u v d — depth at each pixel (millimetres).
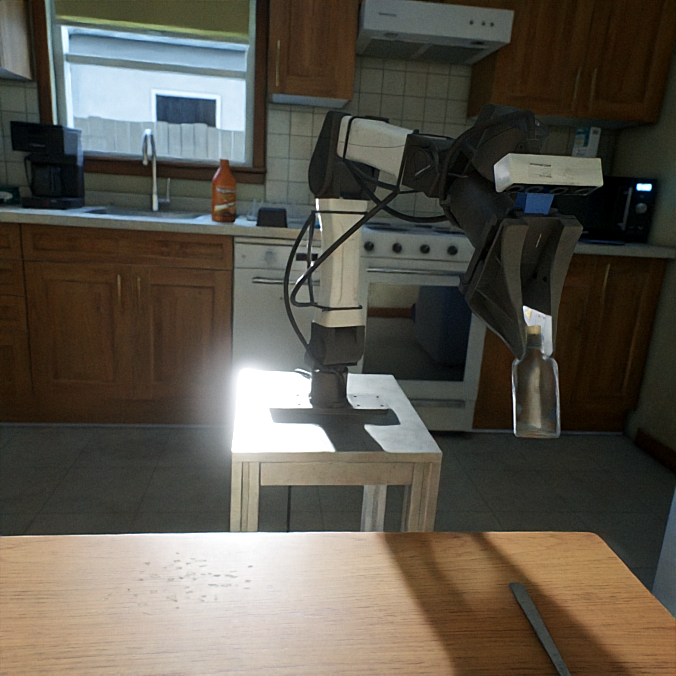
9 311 2299
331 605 500
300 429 877
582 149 2627
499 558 579
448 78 2790
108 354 2387
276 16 2360
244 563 546
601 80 2568
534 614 500
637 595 541
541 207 516
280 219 2294
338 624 479
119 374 2408
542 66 2521
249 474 805
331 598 508
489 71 2574
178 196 2803
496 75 2509
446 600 515
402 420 936
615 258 2507
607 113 2602
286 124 2766
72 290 2303
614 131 2941
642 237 2652
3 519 1831
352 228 692
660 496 2244
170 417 2548
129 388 2428
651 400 2613
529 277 562
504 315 535
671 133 2553
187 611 483
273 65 2405
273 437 844
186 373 2438
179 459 2274
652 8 2509
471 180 599
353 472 825
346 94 2464
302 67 2422
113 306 2334
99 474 2128
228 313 2390
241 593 507
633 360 2643
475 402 2615
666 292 2541
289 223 2553
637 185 2586
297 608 494
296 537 590
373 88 2766
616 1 2490
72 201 2476
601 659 464
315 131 2788
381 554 573
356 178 784
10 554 540
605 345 2610
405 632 476
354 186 862
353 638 466
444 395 2533
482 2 2429
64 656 433
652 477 2393
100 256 2278
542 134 542
